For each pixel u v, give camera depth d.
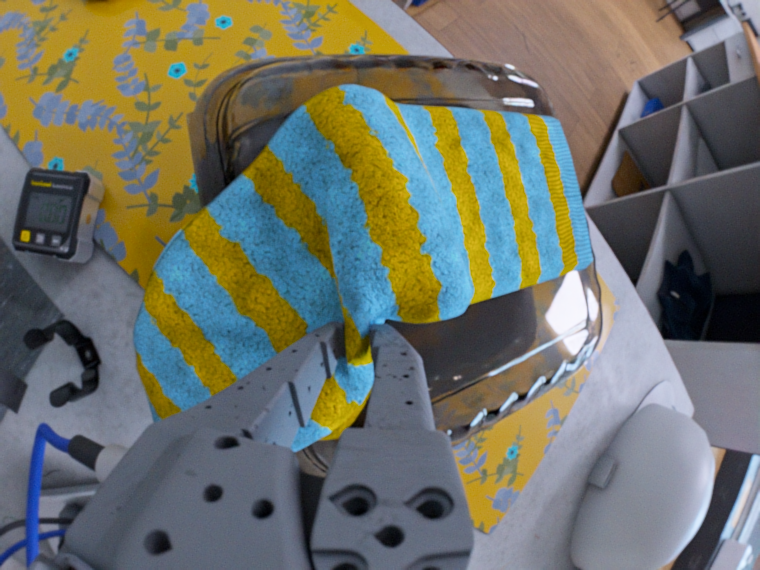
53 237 0.175
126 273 0.221
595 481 0.360
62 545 0.115
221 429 0.068
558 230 0.169
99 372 0.209
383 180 0.104
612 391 0.390
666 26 2.423
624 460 0.358
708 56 1.243
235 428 0.069
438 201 0.114
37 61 0.186
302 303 0.118
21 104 0.183
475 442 0.310
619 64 1.832
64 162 0.201
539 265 0.162
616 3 1.999
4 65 0.172
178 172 0.235
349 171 0.107
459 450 0.303
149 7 0.223
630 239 1.285
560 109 1.524
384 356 0.096
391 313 0.113
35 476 0.061
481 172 0.151
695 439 0.329
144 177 0.226
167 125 0.232
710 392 0.645
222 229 0.115
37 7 0.179
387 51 0.300
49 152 0.196
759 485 2.098
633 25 2.052
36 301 0.192
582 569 0.359
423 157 0.135
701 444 0.325
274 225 0.117
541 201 0.165
